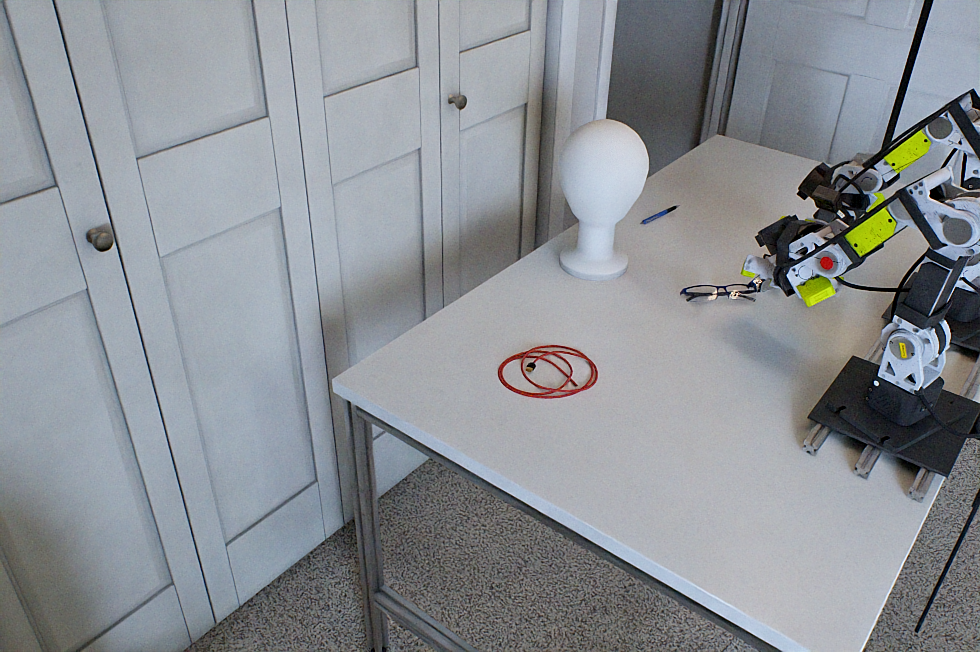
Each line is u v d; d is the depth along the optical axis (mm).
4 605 1382
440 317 1548
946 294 1192
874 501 1186
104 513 1476
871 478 1224
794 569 1083
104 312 1329
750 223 1889
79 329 1306
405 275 1898
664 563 1087
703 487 1202
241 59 1357
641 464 1238
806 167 2156
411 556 2015
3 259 1173
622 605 1915
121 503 1498
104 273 1304
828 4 2563
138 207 1308
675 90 3163
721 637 1845
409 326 1981
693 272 1704
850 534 1134
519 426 1302
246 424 1673
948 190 1167
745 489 1200
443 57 1730
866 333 1535
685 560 1092
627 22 3168
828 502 1183
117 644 1615
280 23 1389
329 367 1807
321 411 1840
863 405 1307
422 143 1777
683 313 1577
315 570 1978
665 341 1500
